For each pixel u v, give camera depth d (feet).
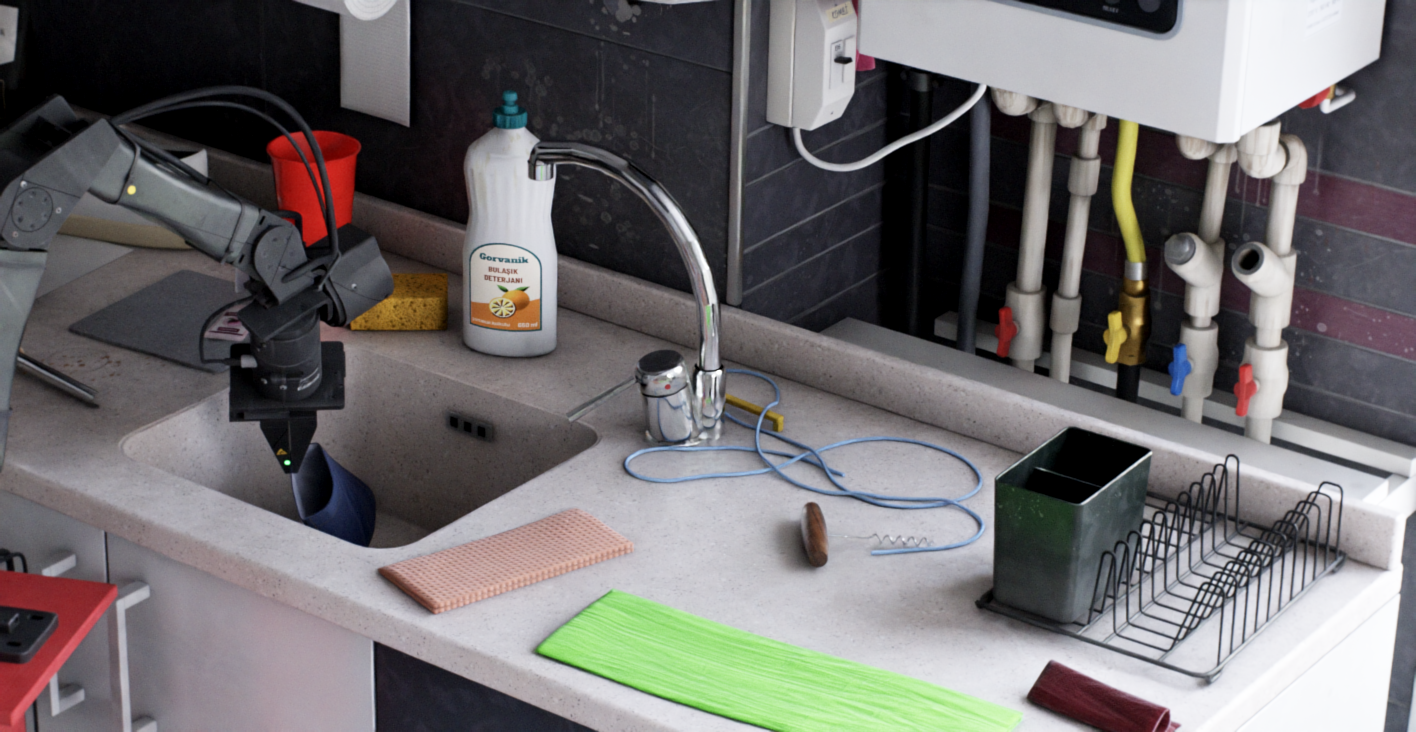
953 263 10.928
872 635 8.722
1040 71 9.291
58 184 8.592
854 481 9.575
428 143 10.927
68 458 9.600
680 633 8.667
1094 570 8.750
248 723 9.365
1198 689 8.495
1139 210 10.419
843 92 10.136
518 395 10.072
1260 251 9.795
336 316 9.424
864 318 11.027
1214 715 8.375
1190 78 9.002
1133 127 9.856
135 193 8.791
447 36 10.720
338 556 9.070
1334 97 9.601
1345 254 10.020
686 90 10.182
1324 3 9.274
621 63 10.307
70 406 9.930
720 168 10.200
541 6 10.433
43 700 9.702
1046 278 10.719
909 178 10.734
